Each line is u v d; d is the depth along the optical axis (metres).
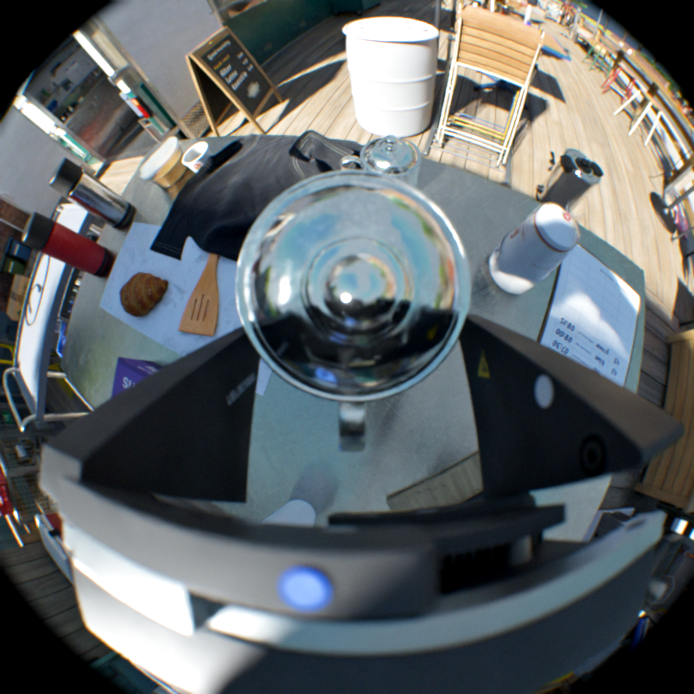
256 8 1.029
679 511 0.558
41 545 0.530
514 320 0.378
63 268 0.516
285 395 0.401
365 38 0.706
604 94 1.332
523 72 0.707
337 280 0.066
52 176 0.243
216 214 0.454
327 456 0.383
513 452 0.067
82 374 0.462
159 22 0.466
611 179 1.216
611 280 0.358
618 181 1.207
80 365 0.466
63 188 0.284
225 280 0.436
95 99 1.181
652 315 1.077
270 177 0.454
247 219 0.426
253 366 0.112
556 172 0.987
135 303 0.409
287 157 0.424
